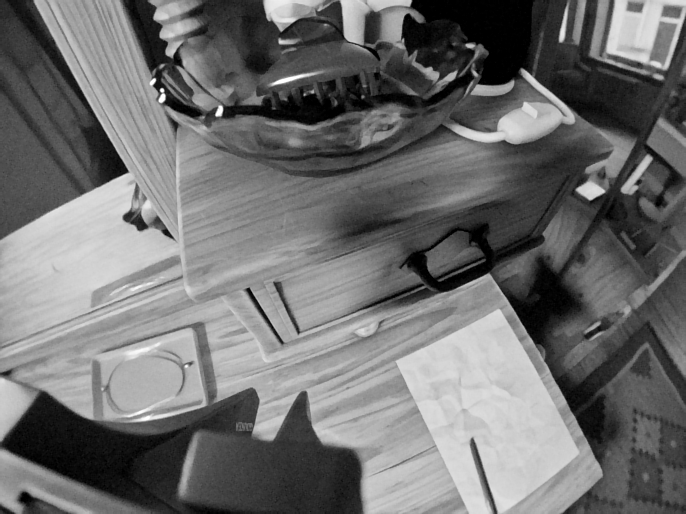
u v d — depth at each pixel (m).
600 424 0.832
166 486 0.060
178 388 0.355
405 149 0.158
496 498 0.263
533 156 0.156
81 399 0.337
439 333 0.387
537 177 0.153
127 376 0.361
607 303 0.750
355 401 0.345
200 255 0.126
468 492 0.272
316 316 0.209
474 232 0.199
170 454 0.065
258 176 0.151
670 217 0.966
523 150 0.159
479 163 0.151
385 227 0.134
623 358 0.959
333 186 0.144
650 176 0.984
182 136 0.179
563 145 0.163
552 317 1.113
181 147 0.172
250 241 0.129
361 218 0.133
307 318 0.206
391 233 0.140
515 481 0.270
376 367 0.368
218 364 0.375
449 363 0.363
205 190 0.148
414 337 0.386
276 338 0.213
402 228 0.140
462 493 0.272
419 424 0.325
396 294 0.234
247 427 0.121
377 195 0.140
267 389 0.356
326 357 0.378
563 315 0.964
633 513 0.619
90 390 0.346
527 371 0.346
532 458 0.283
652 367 0.910
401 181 0.145
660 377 0.879
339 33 0.122
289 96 0.169
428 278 0.188
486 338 0.377
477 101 0.190
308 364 0.373
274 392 0.354
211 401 0.347
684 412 0.772
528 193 0.189
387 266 0.190
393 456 0.306
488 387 0.341
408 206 0.136
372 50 0.139
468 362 0.361
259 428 0.329
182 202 0.145
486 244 0.200
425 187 0.142
